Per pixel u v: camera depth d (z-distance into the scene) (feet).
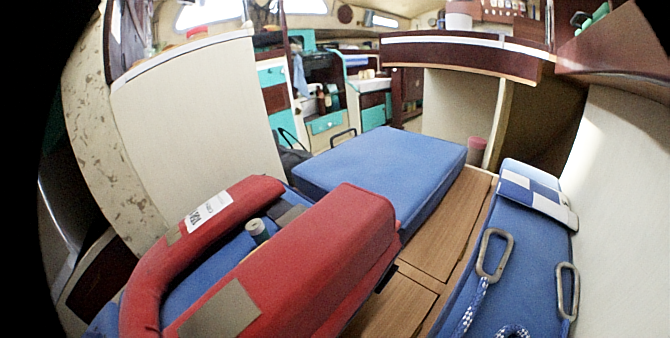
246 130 1.217
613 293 0.251
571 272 0.591
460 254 1.029
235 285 0.366
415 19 7.335
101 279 0.434
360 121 5.978
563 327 0.387
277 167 1.559
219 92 0.938
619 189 0.372
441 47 1.401
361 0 4.982
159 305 0.482
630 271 0.201
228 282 0.375
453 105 2.725
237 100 1.066
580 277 0.520
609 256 0.354
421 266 1.013
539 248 0.730
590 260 0.488
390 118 7.190
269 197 1.007
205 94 0.866
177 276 0.685
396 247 0.683
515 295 0.580
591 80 0.536
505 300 0.578
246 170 1.337
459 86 2.483
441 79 2.598
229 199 0.879
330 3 4.569
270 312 0.328
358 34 7.097
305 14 4.288
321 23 4.927
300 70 3.840
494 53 1.140
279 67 3.447
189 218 0.759
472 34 1.153
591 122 0.693
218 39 0.737
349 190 0.633
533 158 3.116
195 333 0.255
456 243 1.111
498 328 0.505
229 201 0.872
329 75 5.503
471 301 0.583
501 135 2.458
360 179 1.280
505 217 0.926
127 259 0.709
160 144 0.736
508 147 3.432
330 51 4.903
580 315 0.389
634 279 0.167
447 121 2.948
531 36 0.852
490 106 2.343
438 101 2.850
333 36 6.702
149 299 0.430
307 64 4.415
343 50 5.785
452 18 1.198
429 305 0.833
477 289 0.610
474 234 1.149
